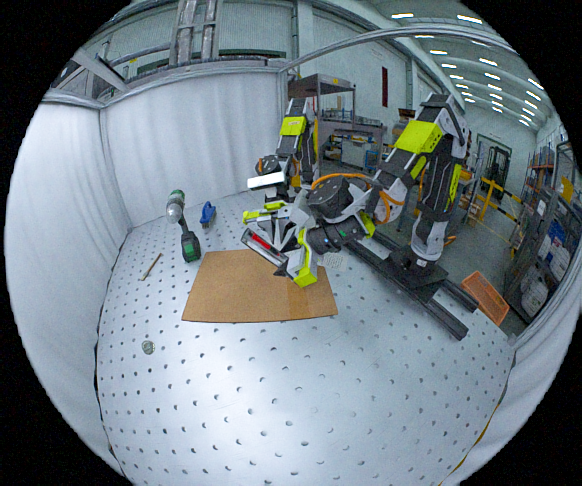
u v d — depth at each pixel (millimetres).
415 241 427
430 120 210
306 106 492
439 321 341
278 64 1083
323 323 388
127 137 549
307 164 703
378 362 297
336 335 361
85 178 341
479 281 1226
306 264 309
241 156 984
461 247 1735
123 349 268
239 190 1092
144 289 448
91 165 382
